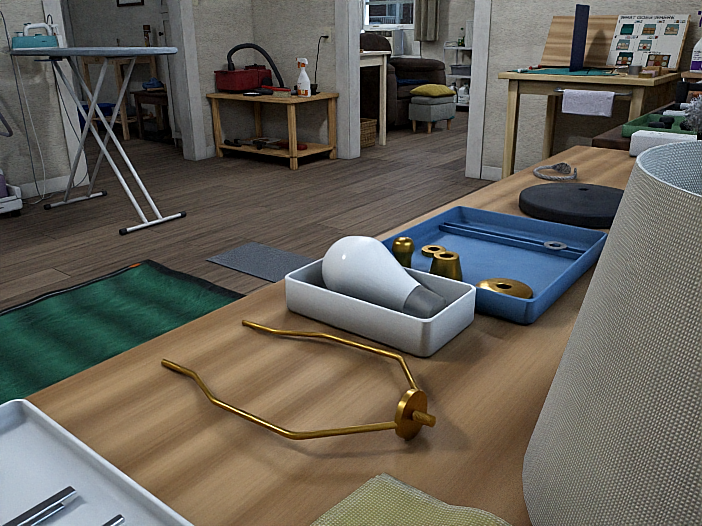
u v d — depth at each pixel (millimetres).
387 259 451
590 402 236
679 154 285
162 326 1957
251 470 306
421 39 7450
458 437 329
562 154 1052
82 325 1971
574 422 246
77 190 3869
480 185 3830
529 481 283
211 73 4636
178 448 323
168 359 411
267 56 4479
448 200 3507
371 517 268
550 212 678
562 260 564
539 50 3512
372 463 310
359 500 278
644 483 207
